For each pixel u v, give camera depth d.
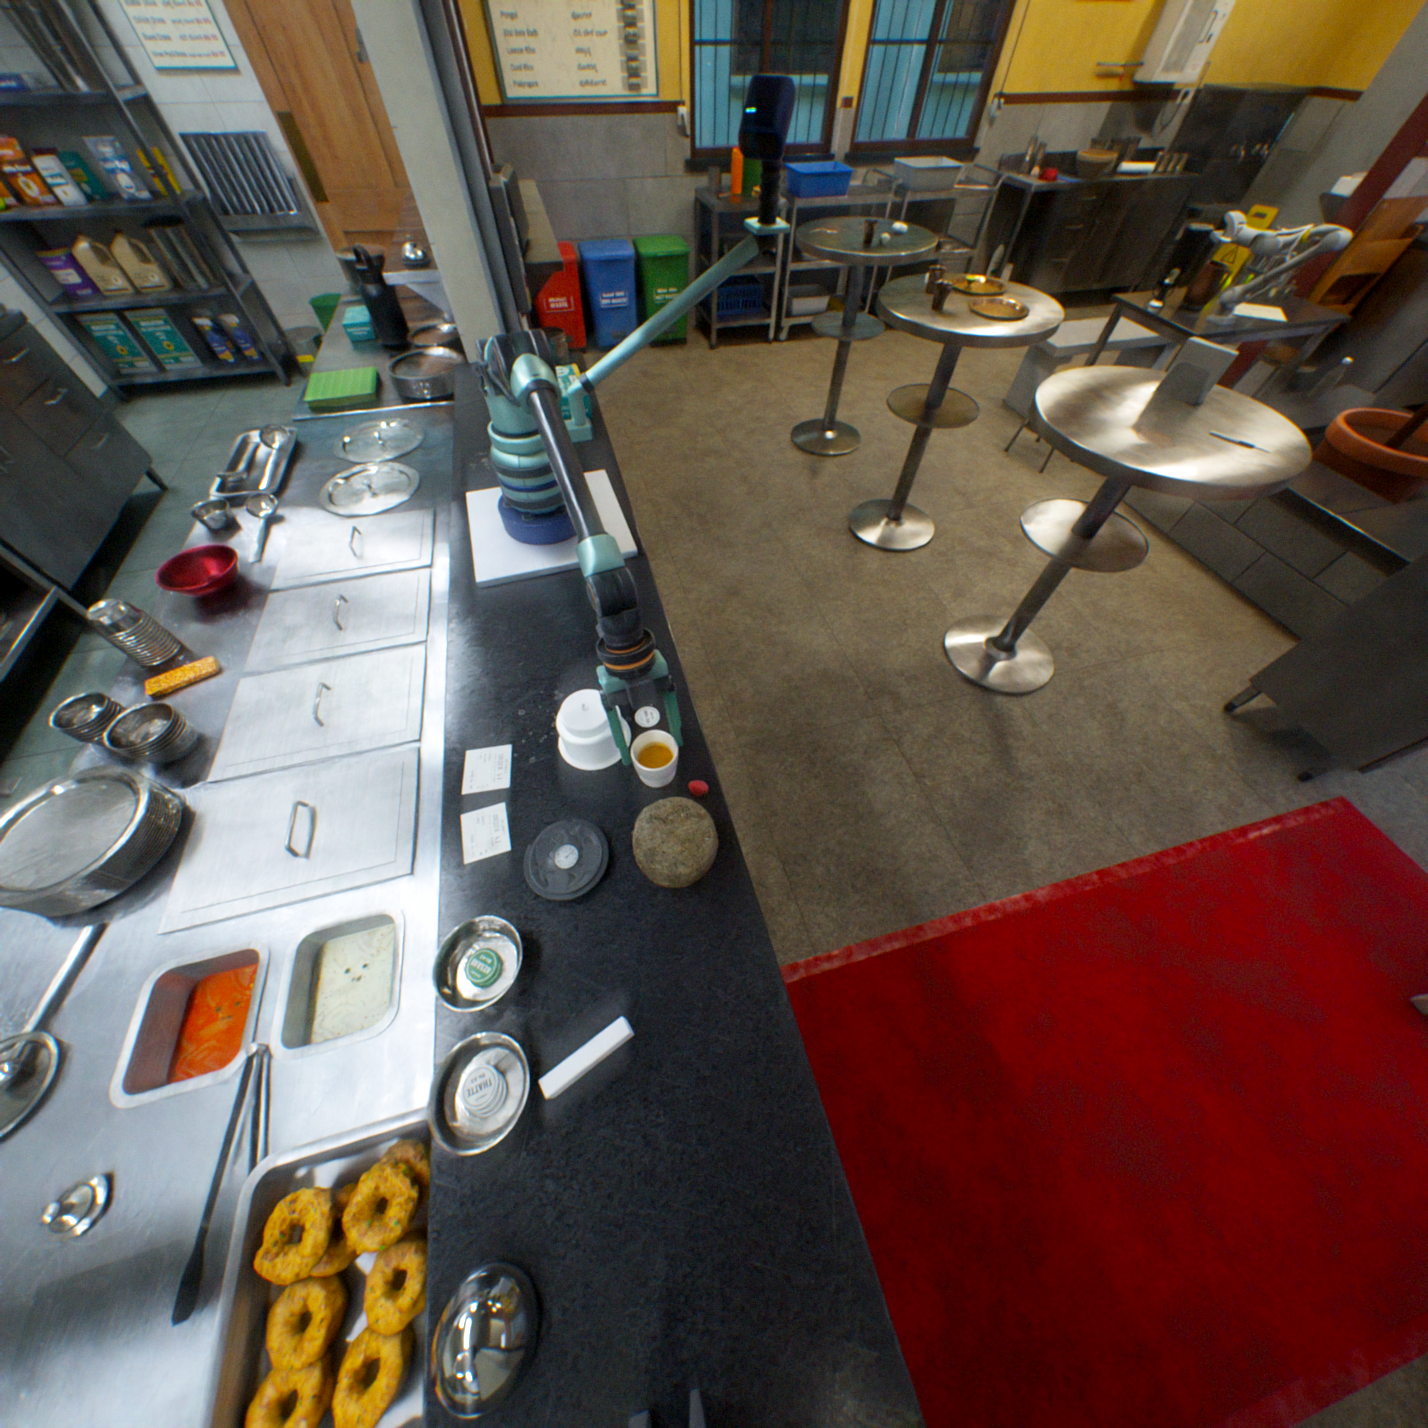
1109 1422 1.038
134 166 3.066
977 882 1.675
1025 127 3.999
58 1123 0.621
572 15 3.039
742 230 4.050
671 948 0.600
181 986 0.740
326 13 2.527
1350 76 4.128
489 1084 0.516
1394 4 3.862
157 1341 0.521
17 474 2.121
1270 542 2.351
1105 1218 1.212
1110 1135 1.300
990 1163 1.268
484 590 0.958
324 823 0.838
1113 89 3.960
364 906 0.770
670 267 3.783
